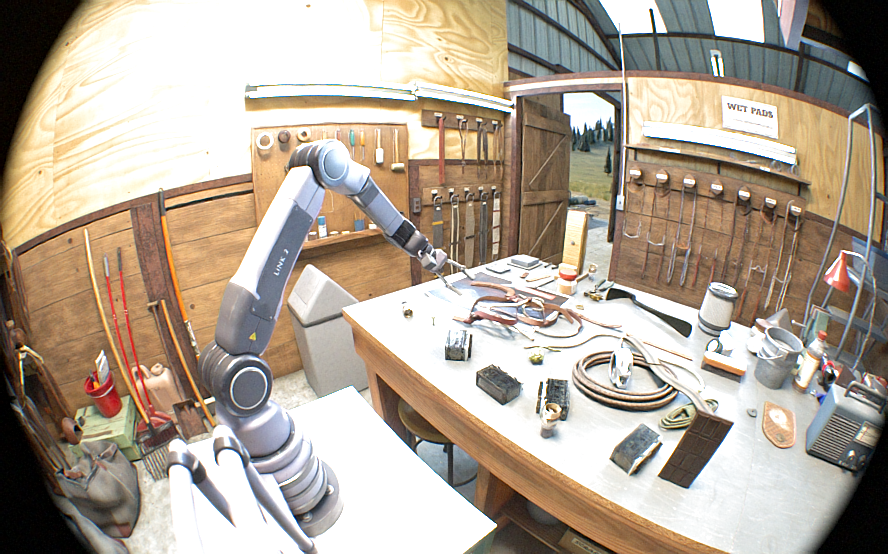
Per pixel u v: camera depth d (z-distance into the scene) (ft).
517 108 9.067
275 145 5.339
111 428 2.824
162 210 4.031
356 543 1.346
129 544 1.338
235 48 4.060
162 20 2.577
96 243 3.110
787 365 1.500
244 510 0.345
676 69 13.131
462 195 9.123
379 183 7.217
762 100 3.605
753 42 6.721
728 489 1.008
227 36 3.818
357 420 2.415
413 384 2.718
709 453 1.053
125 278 3.753
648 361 2.221
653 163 6.394
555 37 10.571
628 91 6.261
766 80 8.498
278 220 1.308
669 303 3.525
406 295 3.892
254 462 1.151
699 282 6.107
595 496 1.318
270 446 1.217
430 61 7.163
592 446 1.643
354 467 1.941
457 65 7.745
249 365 1.154
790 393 1.489
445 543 1.399
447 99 7.600
